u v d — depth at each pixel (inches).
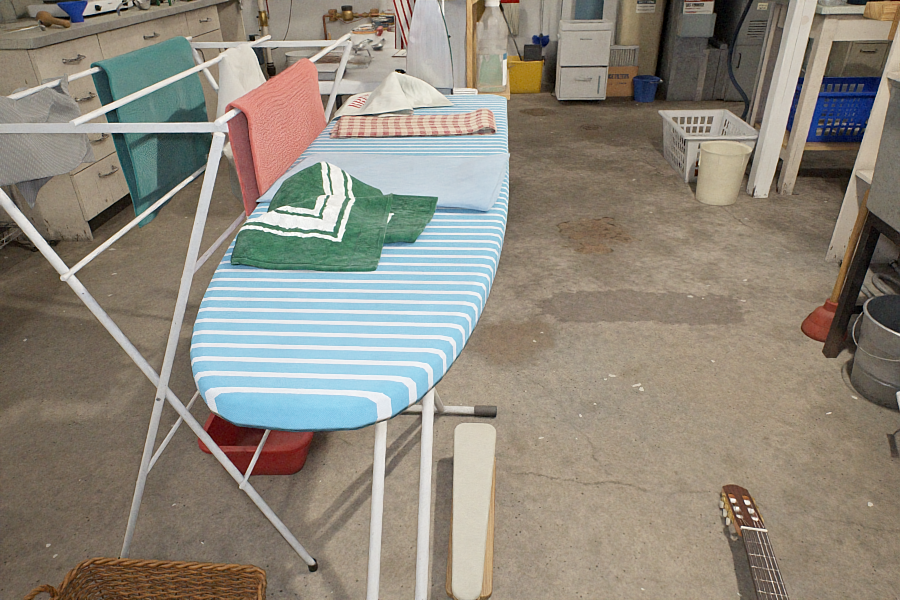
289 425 21.07
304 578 54.15
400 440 68.69
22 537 58.64
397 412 21.81
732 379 76.52
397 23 81.35
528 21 219.67
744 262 103.12
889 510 58.89
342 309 25.80
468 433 62.43
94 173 116.04
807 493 60.89
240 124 38.90
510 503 60.72
